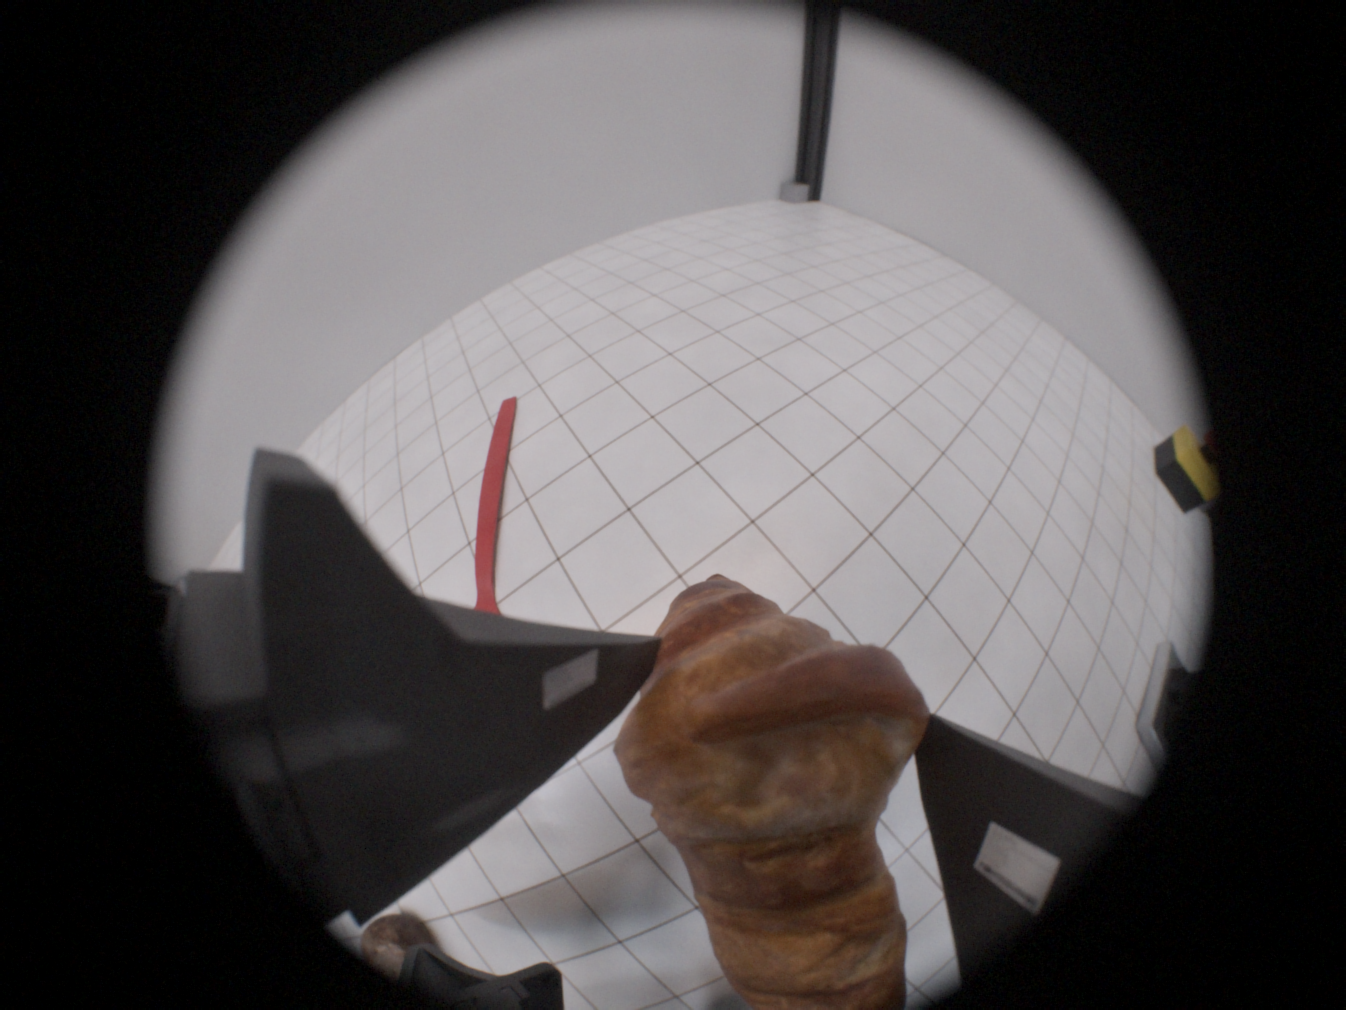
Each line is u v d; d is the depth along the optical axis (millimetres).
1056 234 175
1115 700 90
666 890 95
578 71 157
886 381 205
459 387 245
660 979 70
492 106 152
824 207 416
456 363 264
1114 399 195
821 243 324
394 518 192
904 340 227
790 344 226
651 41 149
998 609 133
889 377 207
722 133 293
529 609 158
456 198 215
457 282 294
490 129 173
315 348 218
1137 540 128
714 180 359
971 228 270
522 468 196
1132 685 89
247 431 196
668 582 159
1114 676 97
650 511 175
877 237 346
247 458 211
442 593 165
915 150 242
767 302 255
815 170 371
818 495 171
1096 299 178
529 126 191
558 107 186
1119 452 164
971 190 228
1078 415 186
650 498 178
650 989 67
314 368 230
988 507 158
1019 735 102
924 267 302
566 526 176
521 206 267
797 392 204
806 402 199
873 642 137
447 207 217
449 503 191
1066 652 113
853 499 169
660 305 262
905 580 147
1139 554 123
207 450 158
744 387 208
